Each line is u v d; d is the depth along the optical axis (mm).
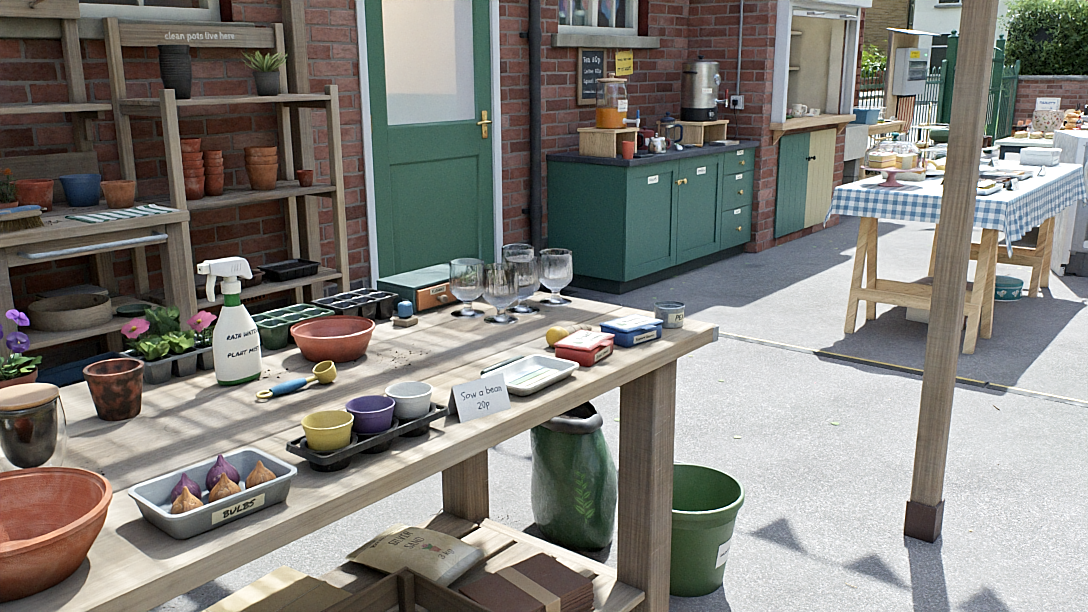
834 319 4917
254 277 3695
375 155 4520
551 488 2566
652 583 2033
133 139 3563
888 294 4541
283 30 3970
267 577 1987
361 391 1596
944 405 2528
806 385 3915
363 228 4533
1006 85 15331
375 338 1905
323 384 1632
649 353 1796
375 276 4622
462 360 1760
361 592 1767
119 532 1118
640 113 6293
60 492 1109
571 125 5711
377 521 2771
